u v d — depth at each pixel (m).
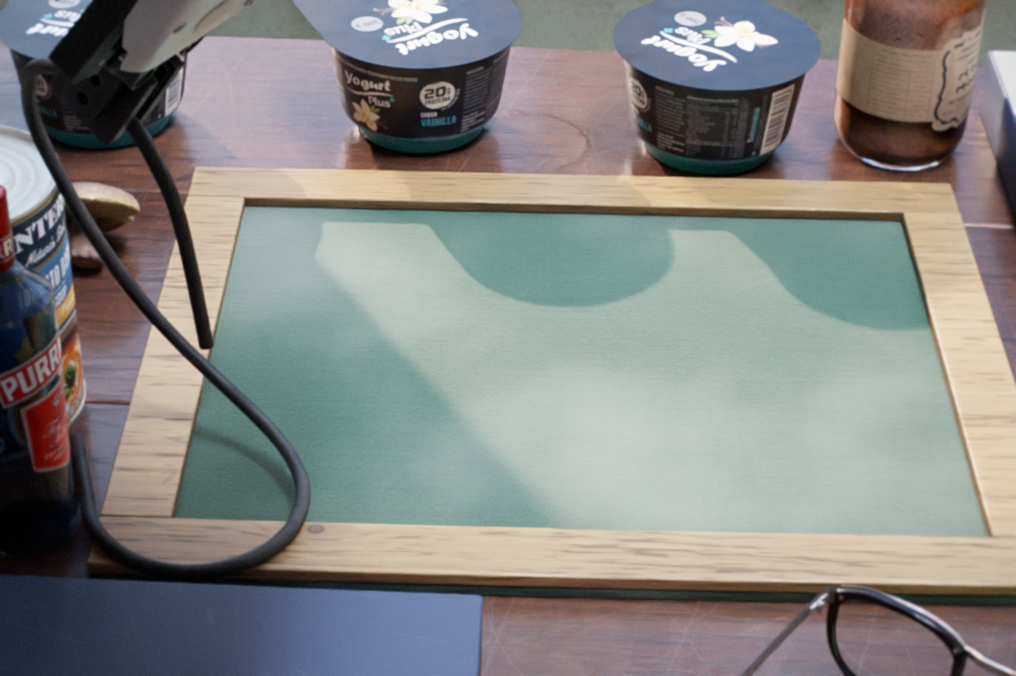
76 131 1.055
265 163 1.059
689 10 1.079
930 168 1.063
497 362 0.906
